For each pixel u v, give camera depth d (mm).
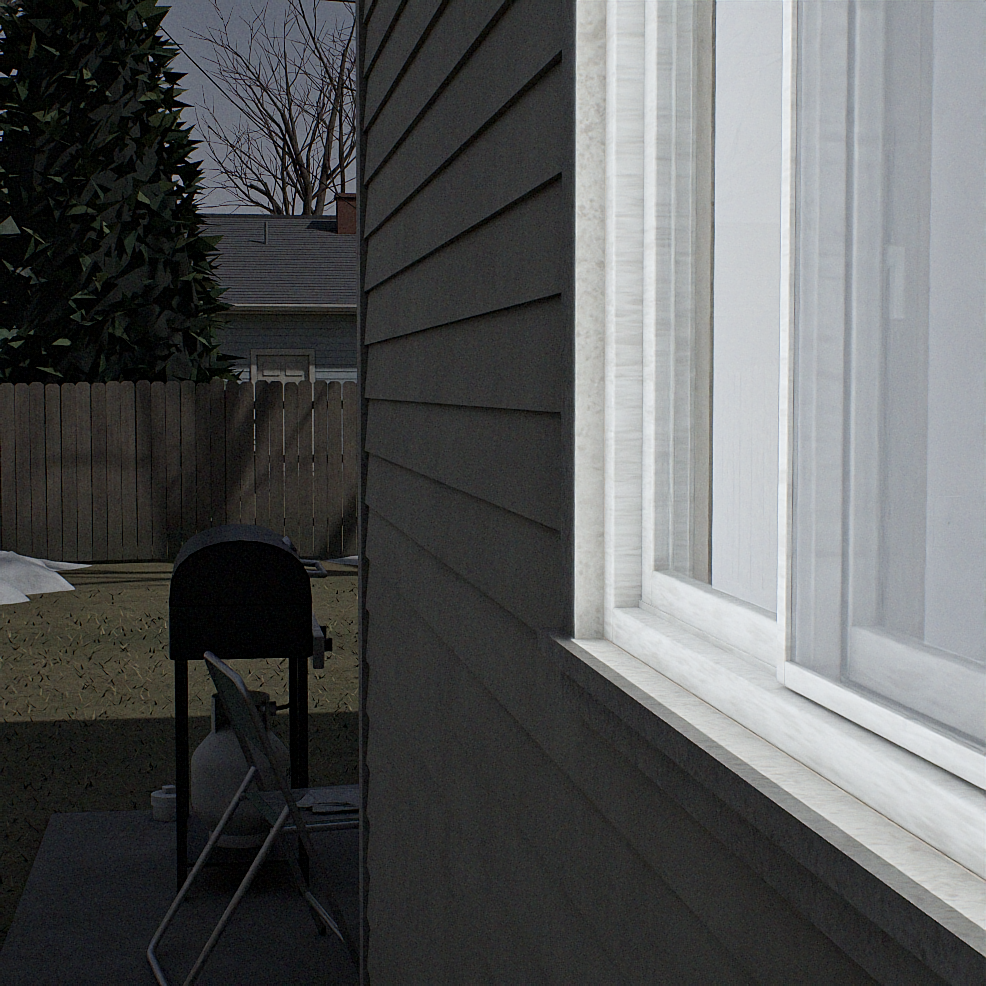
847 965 942
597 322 1536
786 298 1093
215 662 4486
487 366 2139
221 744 5308
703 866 1211
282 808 4509
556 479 1718
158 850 5720
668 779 1236
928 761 896
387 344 3384
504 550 2035
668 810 1308
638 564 1522
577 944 1650
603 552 1549
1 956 4657
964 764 840
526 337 1888
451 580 2504
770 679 1147
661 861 1316
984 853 790
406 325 2984
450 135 2433
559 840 1716
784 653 1104
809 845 889
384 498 3409
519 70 1888
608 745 1508
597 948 1572
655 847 1336
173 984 4439
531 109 1852
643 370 1507
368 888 3862
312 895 5215
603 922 1517
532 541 1869
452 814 2520
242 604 5246
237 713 4562
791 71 1082
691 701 1244
